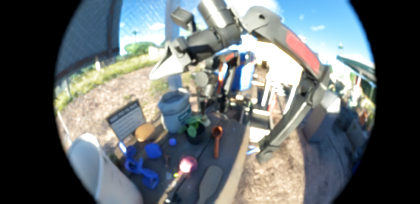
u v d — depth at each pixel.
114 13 0.288
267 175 0.735
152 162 0.316
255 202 0.470
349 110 0.833
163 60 0.160
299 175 0.588
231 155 0.397
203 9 0.151
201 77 0.390
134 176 0.219
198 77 0.397
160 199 0.171
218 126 0.576
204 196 0.210
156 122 0.562
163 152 0.380
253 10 0.136
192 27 0.164
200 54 0.169
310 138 0.961
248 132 0.528
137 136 0.364
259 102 2.199
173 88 1.032
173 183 0.251
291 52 0.162
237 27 0.169
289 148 1.008
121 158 0.267
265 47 6.824
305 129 1.179
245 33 0.182
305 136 1.123
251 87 1.155
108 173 0.075
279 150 1.018
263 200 0.469
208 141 0.476
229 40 0.173
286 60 1.299
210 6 0.142
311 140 0.952
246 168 0.863
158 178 0.248
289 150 0.977
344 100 2.115
